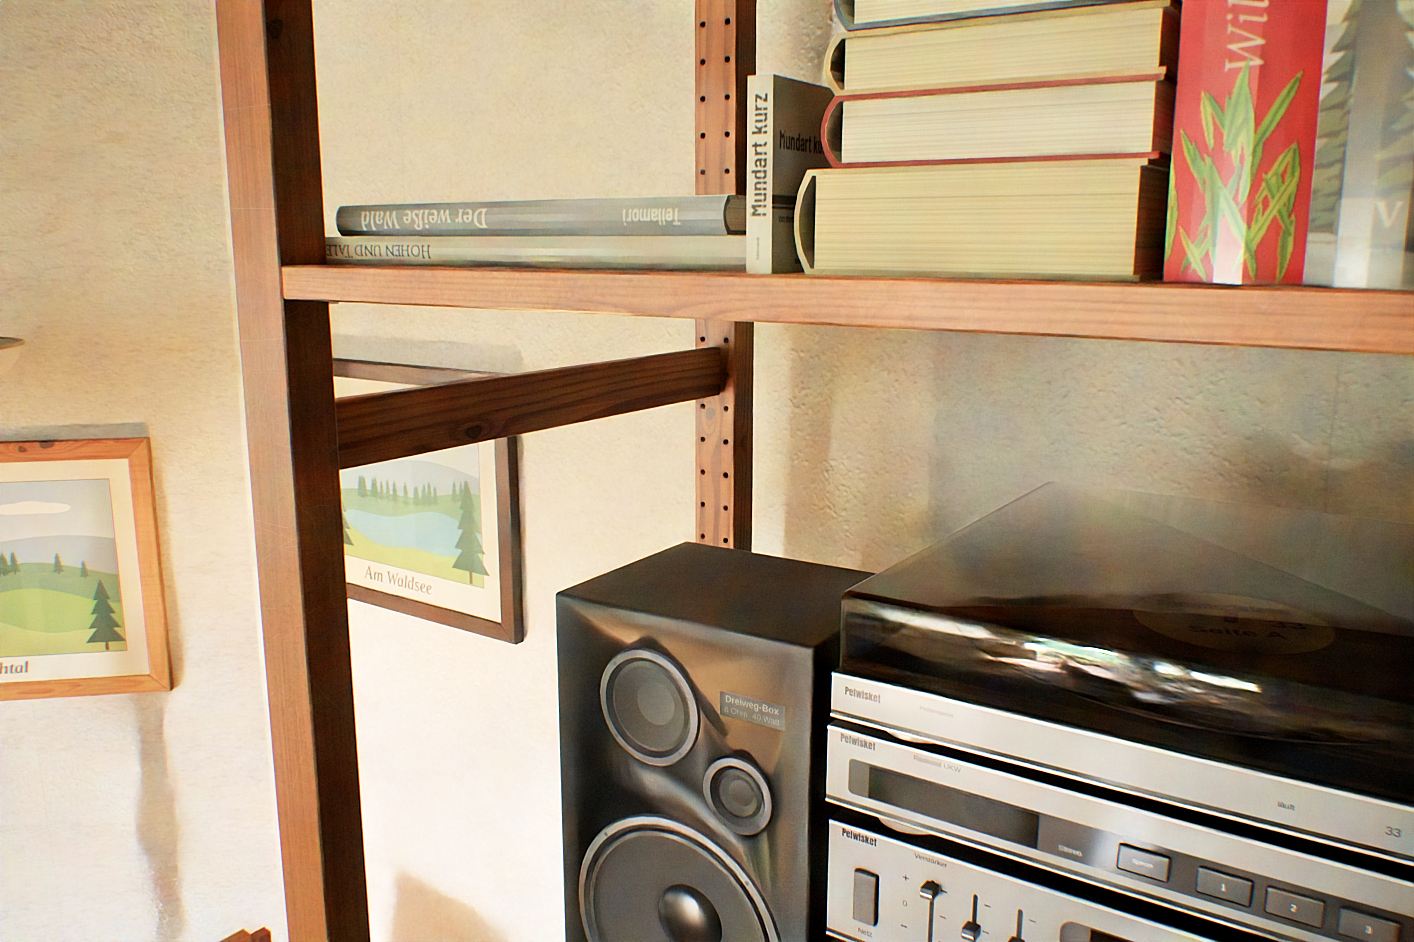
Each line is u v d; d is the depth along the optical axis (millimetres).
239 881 1853
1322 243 354
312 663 684
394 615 1579
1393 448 860
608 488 1317
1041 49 406
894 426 1097
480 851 1554
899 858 561
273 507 675
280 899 1871
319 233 655
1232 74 364
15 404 1655
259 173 633
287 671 694
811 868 753
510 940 1548
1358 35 337
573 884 873
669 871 835
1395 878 434
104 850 1803
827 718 749
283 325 643
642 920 857
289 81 628
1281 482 909
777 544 1196
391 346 1494
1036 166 409
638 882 850
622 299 500
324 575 684
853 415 1121
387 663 1605
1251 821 462
